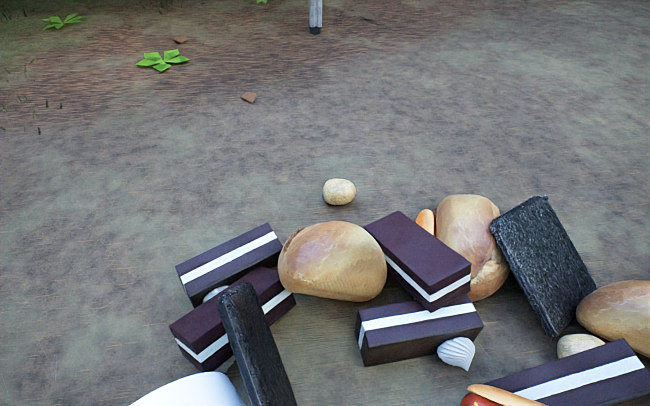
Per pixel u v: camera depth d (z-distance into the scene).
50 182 0.603
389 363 0.394
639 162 0.635
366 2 1.251
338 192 0.530
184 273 0.410
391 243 0.412
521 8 1.202
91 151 0.662
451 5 1.226
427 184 0.597
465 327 0.370
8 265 0.486
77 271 0.479
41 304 0.445
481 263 0.407
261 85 0.836
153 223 0.538
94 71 0.889
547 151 0.658
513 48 0.977
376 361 0.385
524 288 0.397
